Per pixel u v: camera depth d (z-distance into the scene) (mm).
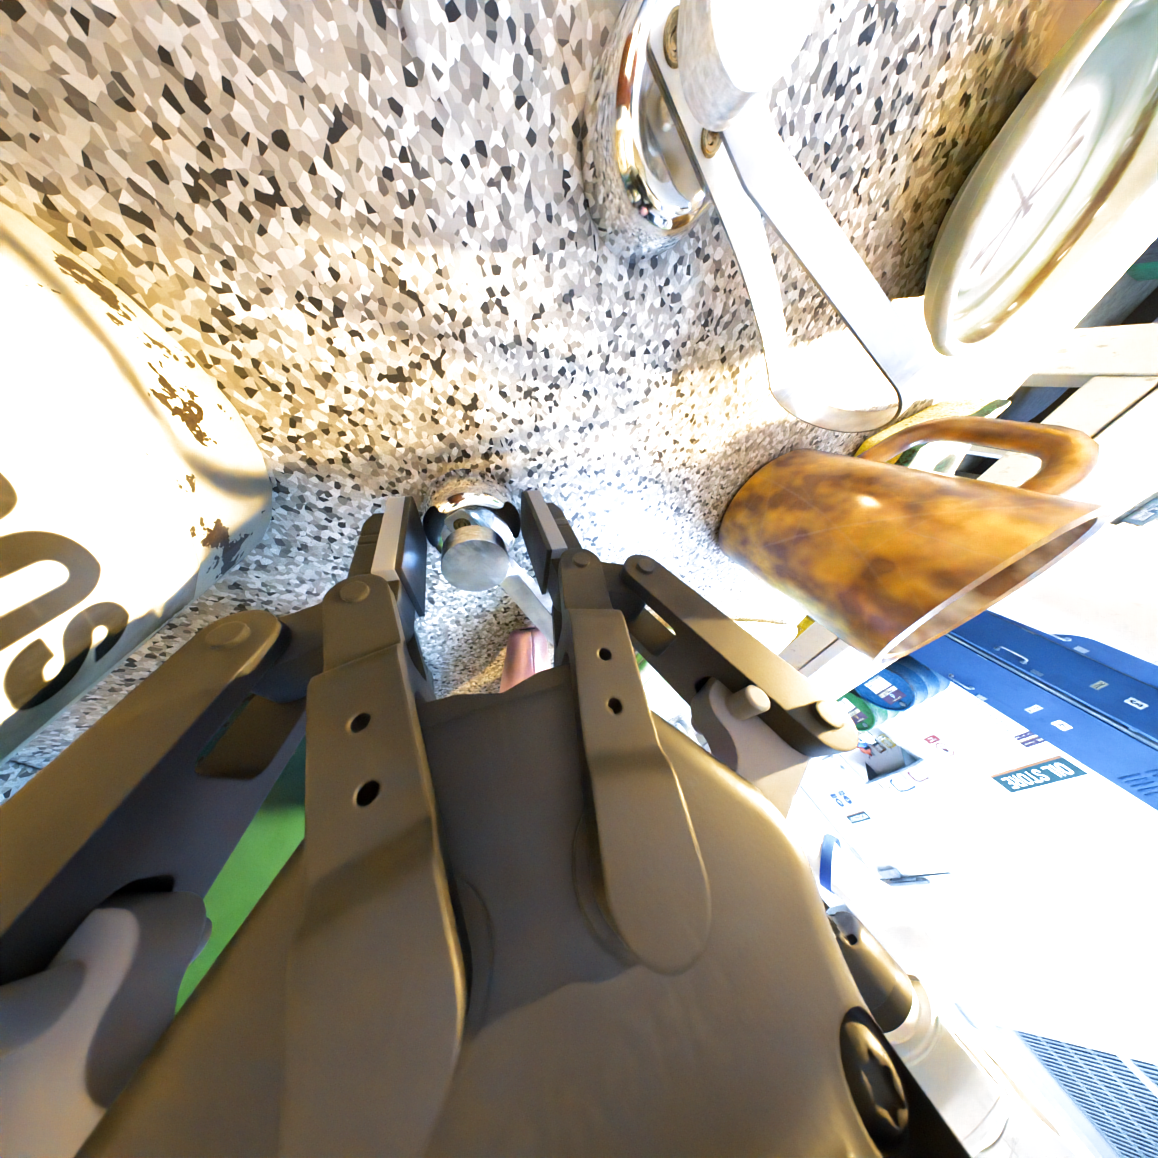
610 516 139
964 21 74
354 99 54
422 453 95
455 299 75
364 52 52
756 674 55
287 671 51
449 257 70
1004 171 79
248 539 82
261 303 65
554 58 58
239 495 72
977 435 115
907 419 162
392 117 56
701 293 93
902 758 2701
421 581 82
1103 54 80
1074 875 1929
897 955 441
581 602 62
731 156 56
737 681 57
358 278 68
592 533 142
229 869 67
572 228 74
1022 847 2115
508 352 86
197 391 63
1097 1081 2014
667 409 114
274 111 52
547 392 96
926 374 76
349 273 67
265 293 65
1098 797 1815
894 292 115
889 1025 262
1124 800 1738
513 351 86
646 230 68
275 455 83
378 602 55
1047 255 111
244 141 53
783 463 140
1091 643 1568
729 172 63
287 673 51
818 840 557
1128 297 1466
